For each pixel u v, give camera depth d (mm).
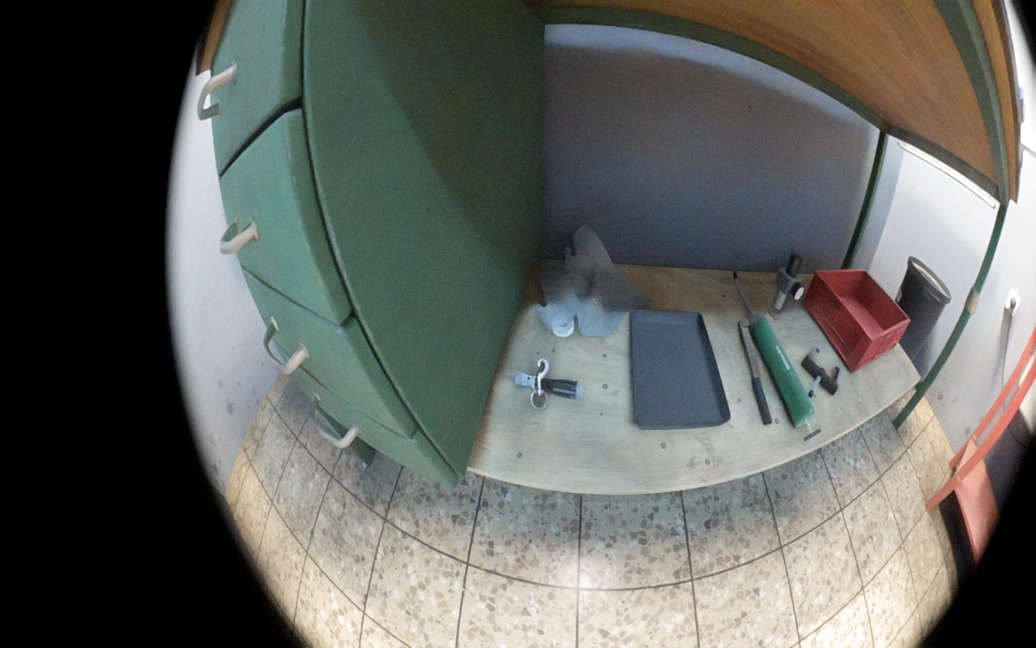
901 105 353
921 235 647
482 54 284
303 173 71
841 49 327
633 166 829
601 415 452
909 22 105
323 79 70
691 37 580
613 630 239
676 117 762
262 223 68
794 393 428
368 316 136
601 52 677
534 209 667
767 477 493
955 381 314
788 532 358
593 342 596
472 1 224
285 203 66
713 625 226
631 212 897
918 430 396
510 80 402
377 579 158
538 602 272
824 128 743
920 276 516
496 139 380
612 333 623
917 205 669
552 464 366
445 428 234
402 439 174
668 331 635
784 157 804
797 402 411
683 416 452
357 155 117
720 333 640
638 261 980
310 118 68
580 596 296
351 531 204
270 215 67
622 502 476
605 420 445
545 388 466
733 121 760
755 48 575
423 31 158
